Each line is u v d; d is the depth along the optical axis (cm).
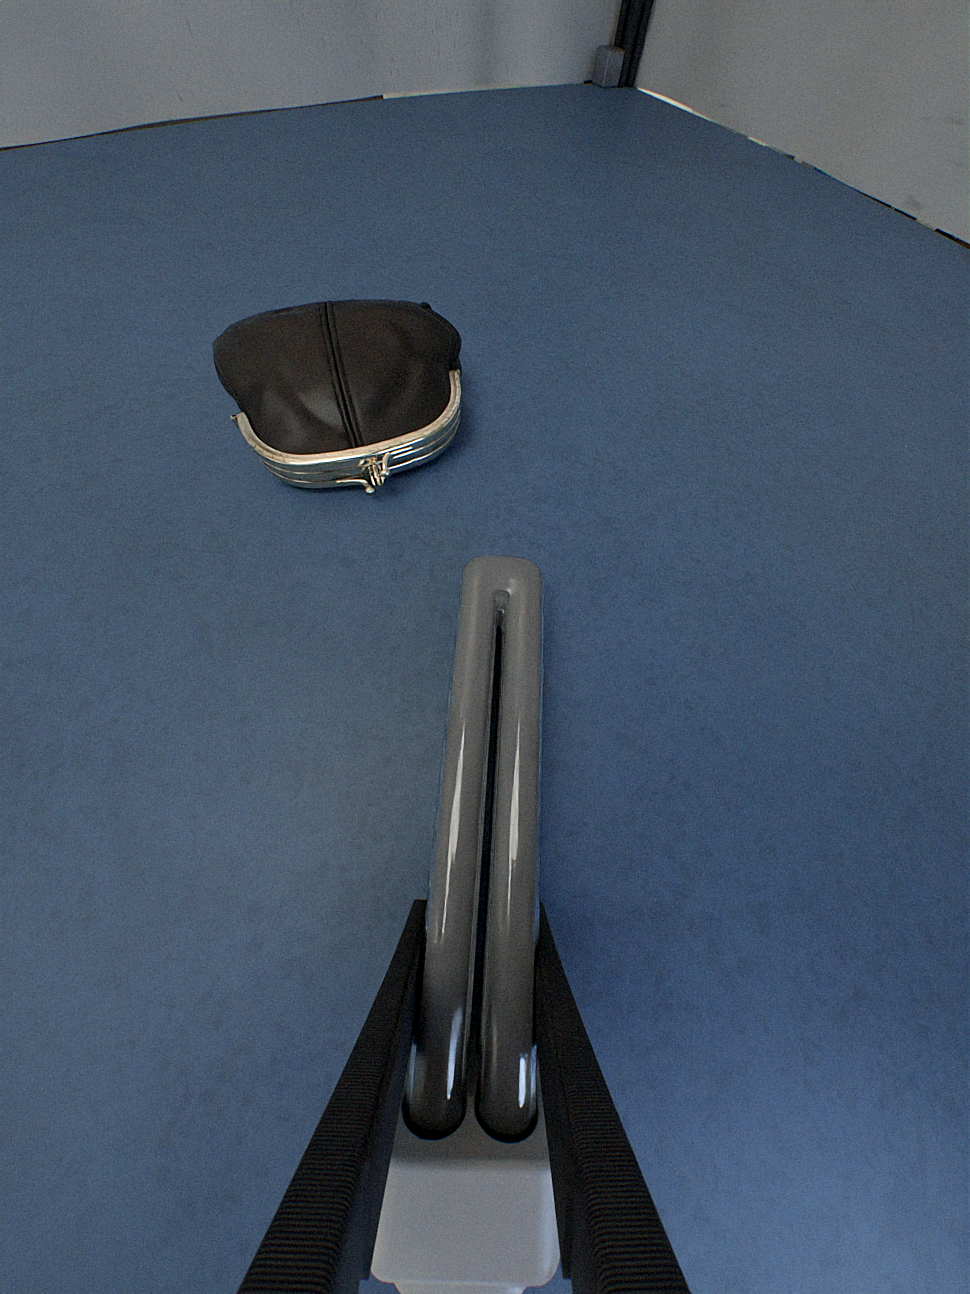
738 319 19.9
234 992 7.8
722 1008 8.1
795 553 13.4
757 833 9.6
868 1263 6.5
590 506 13.7
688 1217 6.7
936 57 24.2
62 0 22.7
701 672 11.4
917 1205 6.8
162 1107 7.0
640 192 26.7
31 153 25.4
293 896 8.6
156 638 10.9
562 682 11.0
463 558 12.5
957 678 11.7
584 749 10.3
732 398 16.9
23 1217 6.2
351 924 8.4
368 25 30.2
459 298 19.0
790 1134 7.2
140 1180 6.5
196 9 25.4
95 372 15.6
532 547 12.8
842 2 26.5
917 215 28.8
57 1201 6.3
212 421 14.6
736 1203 6.8
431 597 11.9
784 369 18.2
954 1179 7.0
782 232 25.4
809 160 32.7
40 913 8.1
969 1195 6.9
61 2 22.7
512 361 17.0
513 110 33.9
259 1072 7.3
